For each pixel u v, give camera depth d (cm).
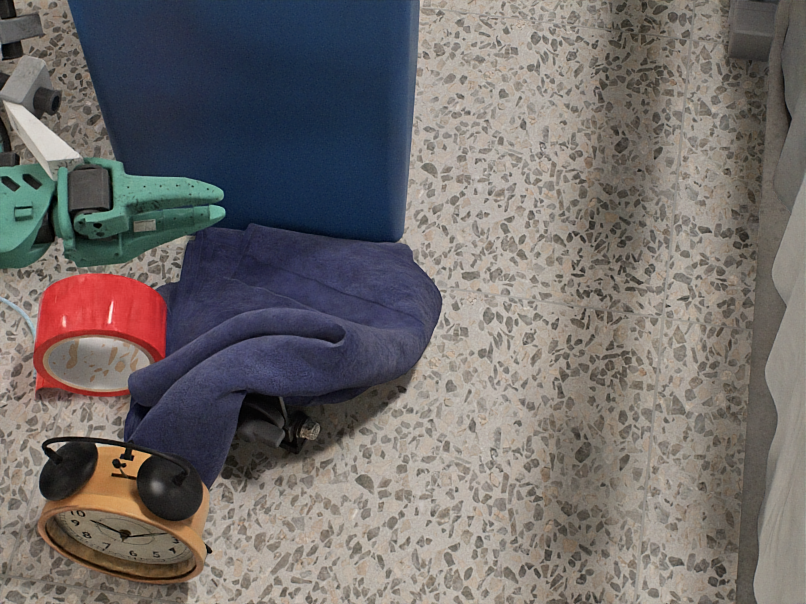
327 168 125.6
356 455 124.1
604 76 144.7
